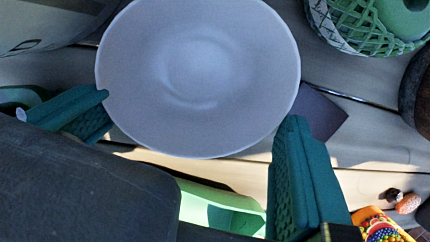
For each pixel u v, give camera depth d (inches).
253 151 6.83
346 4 3.21
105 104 3.64
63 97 3.01
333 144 7.11
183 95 5.37
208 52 4.96
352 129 6.91
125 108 4.11
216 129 4.97
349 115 6.62
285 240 2.11
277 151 3.87
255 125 4.54
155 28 4.05
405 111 6.28
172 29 4.41
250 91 5.07
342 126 6.80
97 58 3.25
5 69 4.71
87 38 4.73
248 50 4.74
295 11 4.96
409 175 8.87
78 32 3.90
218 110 5.39
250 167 7.11
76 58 4.93
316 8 3.93
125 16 3.07
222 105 5.41
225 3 3.47
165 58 4.90
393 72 6.03
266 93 4.61
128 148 6.34
